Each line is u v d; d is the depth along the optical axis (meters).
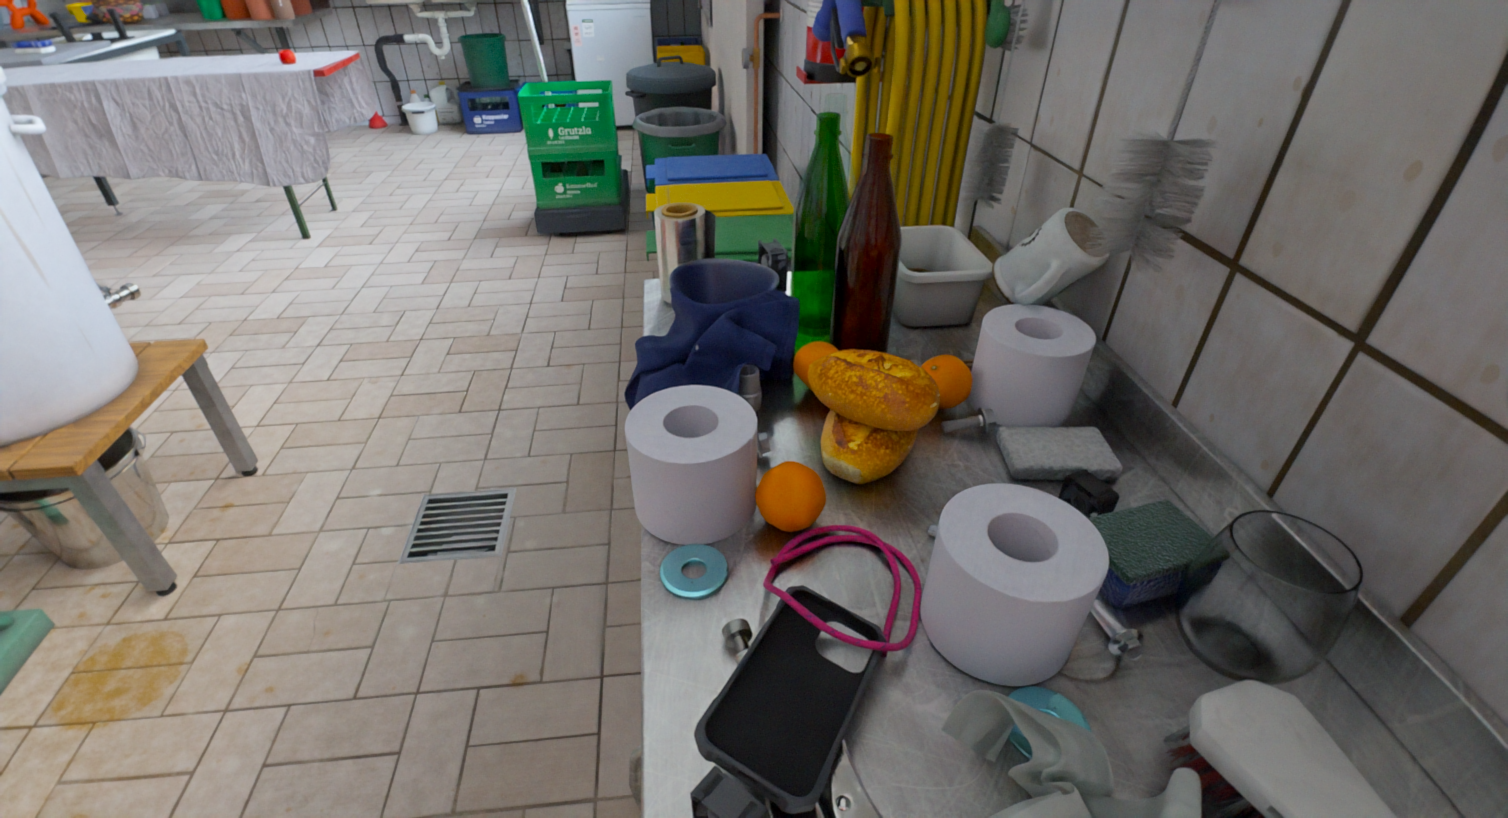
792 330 0.766
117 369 1.540
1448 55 0.397
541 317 2.719
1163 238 0.566
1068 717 0.454
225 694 1.400
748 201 1.958
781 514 0.570
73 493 1.409
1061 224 0.705
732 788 0.385
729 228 1.790
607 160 3.193
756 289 0.878
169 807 1.218
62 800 1.224
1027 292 0.722
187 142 3.066
